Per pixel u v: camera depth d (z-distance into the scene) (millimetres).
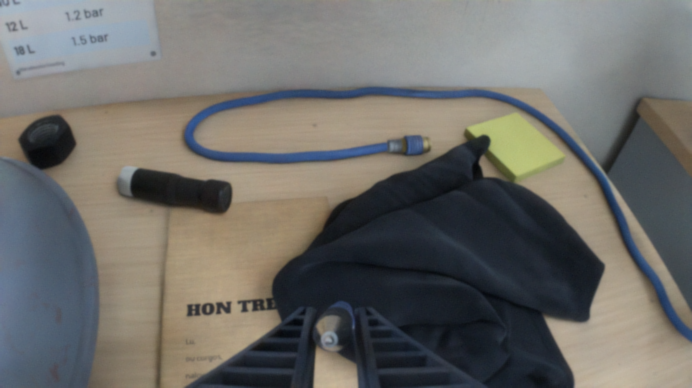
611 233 375
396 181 363
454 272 301
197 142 410
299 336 112
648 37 505
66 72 410
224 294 300
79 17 369
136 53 413
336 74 484
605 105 586
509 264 325
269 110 451
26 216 237
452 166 384
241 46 438
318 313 276
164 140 408
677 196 519
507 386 265
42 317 202
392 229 309
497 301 306
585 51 511
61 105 437
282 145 416
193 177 379
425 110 474
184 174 380
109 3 368
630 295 329
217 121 433
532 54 504
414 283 286
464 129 458
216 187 333
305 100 468
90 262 253
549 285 324
